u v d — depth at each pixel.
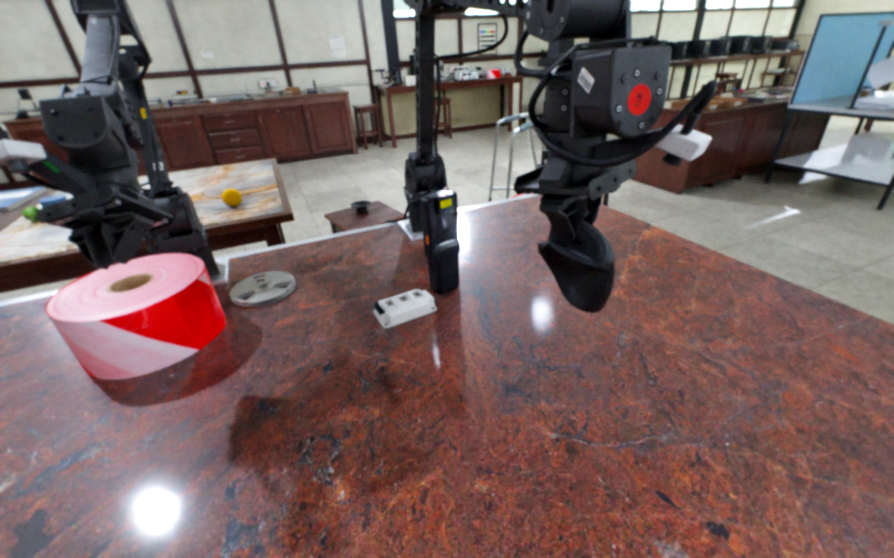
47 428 0.554
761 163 4.172
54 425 0.558
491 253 0.953
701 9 8.324
